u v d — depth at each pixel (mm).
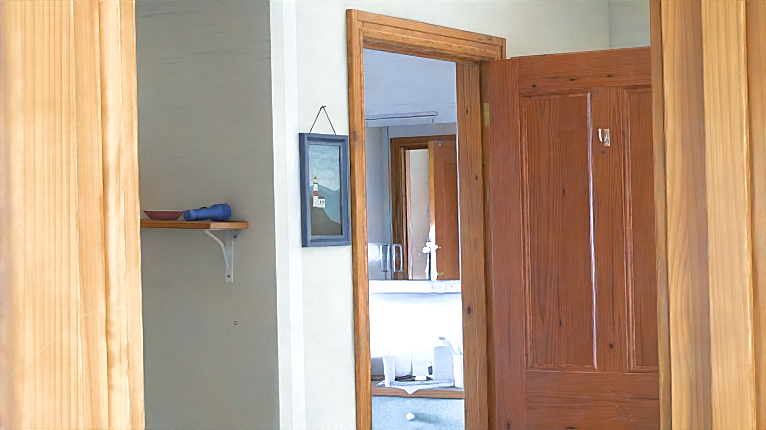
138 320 567
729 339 1343
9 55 508
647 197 5098
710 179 1349
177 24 4451
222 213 4318
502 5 5492
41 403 513
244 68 4346
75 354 528
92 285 546
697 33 1365
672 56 1376
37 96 515
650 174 5093
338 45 4593
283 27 4358
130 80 566
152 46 4493
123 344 555
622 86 5129
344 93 4614
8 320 509
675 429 1377
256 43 4327
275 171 4309
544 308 5284
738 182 1338
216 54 4390
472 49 5261
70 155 528
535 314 5301
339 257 4571
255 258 4333
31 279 511
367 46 4805
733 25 1339
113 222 552
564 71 5227
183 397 4450
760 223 1341
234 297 4367
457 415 6097
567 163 5238
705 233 1363
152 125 4495
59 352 521
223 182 4381
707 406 1364
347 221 4578
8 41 509
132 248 565
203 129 4412
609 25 6276
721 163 1345
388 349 6756
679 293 1375
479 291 5422
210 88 4400
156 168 4489
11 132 508
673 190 1377
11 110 508
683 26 1371
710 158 1349
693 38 1367
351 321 4617
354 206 4621
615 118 5139
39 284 514
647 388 5090
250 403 4344
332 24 4569
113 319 552
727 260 1343
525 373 5307
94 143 549
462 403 6086
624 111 5128
